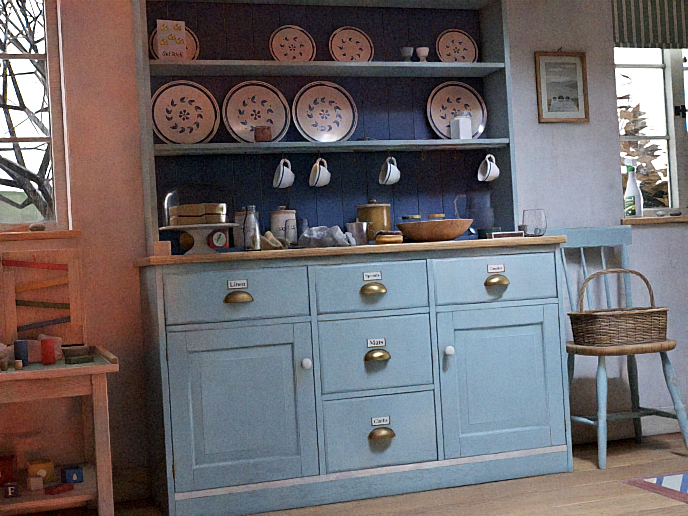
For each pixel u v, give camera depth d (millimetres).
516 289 3678
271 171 3867
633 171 4435
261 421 3372
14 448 3564
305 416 3418
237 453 3347
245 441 3353
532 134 4236
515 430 3665
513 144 3968
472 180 4130
